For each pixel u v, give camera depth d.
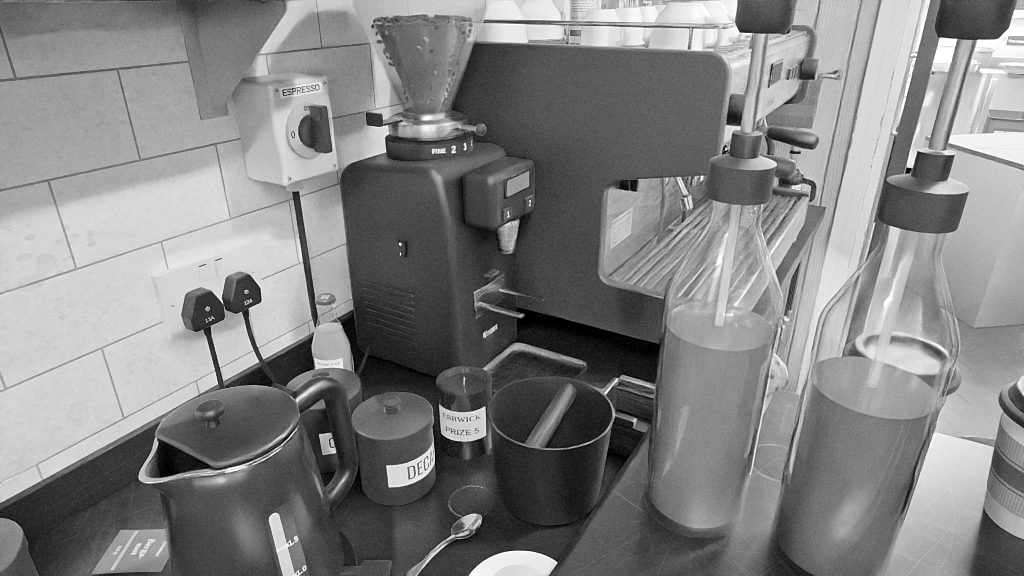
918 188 0.350
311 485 0.592
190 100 0.790
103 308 0.755
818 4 1.673
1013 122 4.762
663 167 0.907
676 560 0.478
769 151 1.429
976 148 3.082
